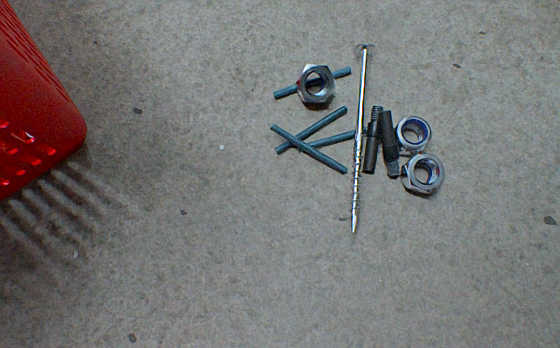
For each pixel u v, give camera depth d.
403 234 0.319
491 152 0.334
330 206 0.324
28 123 0.264
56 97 0.287
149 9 0.365
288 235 0.319
